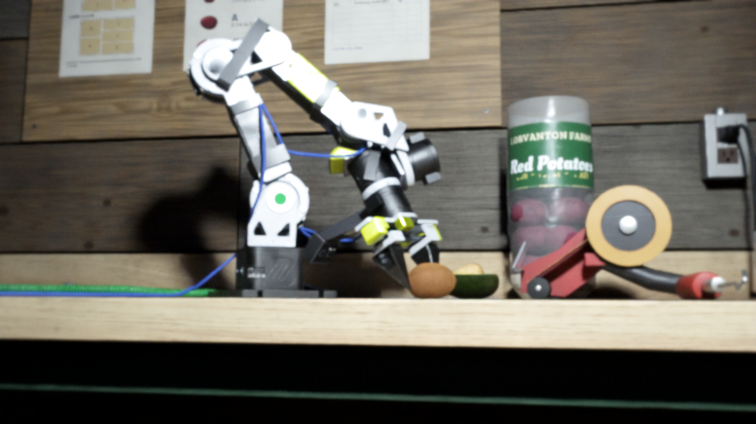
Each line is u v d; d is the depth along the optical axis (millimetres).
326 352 628
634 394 582
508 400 598
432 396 608
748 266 1272
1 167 1566
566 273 1049
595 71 1383
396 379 615
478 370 605
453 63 1410
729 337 539
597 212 996
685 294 813
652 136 1348
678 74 1356
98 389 658
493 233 1375
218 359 643
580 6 1412
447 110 1401
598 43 1388
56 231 1526
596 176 1356
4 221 1549
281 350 634
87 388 660
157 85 1509
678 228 1321
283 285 921
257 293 869
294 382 629
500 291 1337
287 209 930
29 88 1558
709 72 1348
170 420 1434
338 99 973
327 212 1434
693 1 1369
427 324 577
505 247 1368
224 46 940
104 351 661
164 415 1437
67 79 1546
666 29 1370
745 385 570
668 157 1339
